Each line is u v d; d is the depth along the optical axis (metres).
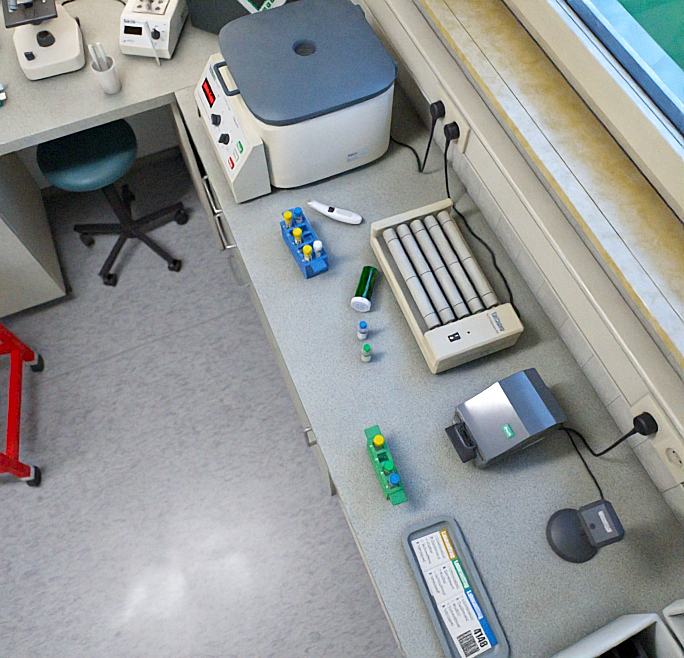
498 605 1.182
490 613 1.163
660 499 1.265
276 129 1.414
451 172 1.644
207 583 2.038
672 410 1.053
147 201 2.728
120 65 1.835
